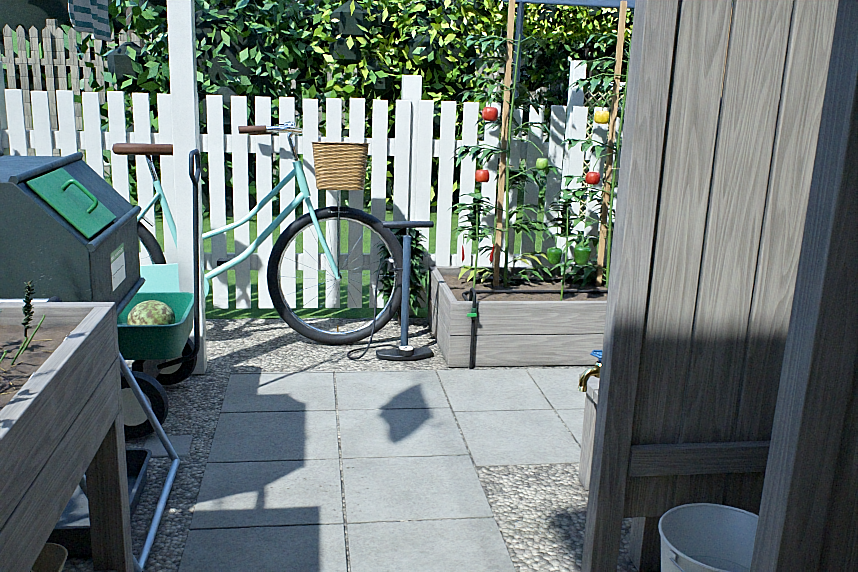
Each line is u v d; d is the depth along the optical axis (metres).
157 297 3.152
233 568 2.107
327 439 2.864
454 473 2.653
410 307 4.340
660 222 1.808
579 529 2.361
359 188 3.602
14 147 3.842
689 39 1.711
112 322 1.677
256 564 2.128
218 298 4.164
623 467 1.935
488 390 3.360
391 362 3.663
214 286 4.145
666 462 1.936
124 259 2.223
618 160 4.268
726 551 1.934
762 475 2.019
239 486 2.521
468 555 2.205
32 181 1.866
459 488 2.558
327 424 2.985
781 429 1.182
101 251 1.982
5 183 1.803
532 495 2.541
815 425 1.140
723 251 1.848
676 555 1.735
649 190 1.764
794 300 1.150
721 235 1.837
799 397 1.138
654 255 1.827
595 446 1.962
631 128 1.738
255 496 2.466
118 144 3.476
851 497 1.206
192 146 3.175
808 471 1.159
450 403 3.221
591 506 1.991
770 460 1.211
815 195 1.102
